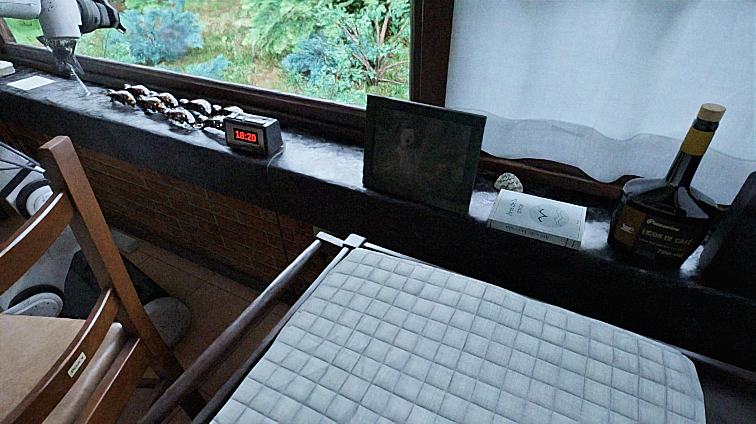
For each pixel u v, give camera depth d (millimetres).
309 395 447
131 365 954
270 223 1358
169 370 1088
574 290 761
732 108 625
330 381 461
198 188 1460
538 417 422
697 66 628
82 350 771
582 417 421
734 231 591
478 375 461
